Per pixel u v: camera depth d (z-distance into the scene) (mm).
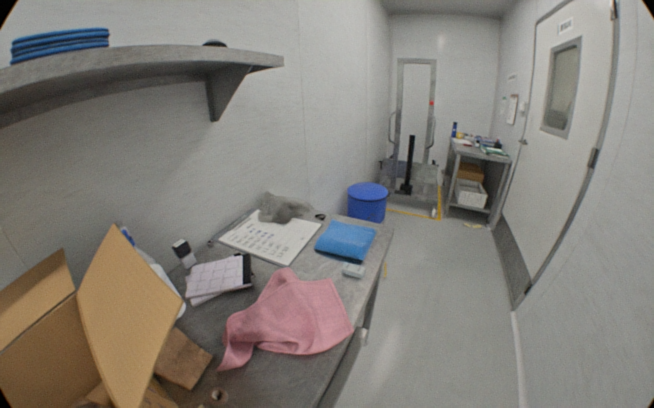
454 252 1654
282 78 797
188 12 365
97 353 120
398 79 1842
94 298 164
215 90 511
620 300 292
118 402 89
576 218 646
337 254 551
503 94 1797
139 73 294
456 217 2150
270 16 621
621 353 208
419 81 2435
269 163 859
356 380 855
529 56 1080
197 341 328
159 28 322
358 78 1551
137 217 414
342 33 1149
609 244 407
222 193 669
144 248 440
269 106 776
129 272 169
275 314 386
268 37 654
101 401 160
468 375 779
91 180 294
